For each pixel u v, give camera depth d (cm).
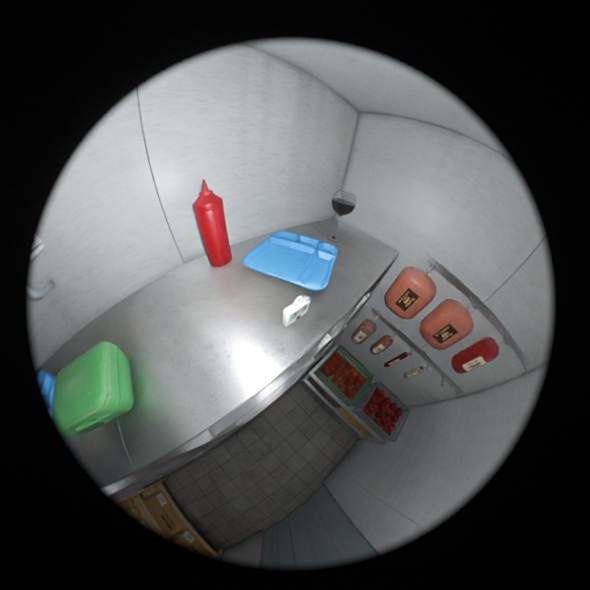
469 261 36.9
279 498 77.9
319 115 29.4
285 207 55.0
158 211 25.5
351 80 14.2
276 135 29.9
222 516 53.7
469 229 31.6
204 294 32.7
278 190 46.9
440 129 17.6
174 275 36.1
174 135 15.4
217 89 11.5
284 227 62.7
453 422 46.9
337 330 64.9
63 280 11.7
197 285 34.4
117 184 13.8
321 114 29.3
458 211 32.1
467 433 32.1
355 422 116.8
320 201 65.5
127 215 19.8
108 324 22.5
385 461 68.2
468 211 28.6
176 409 16.7
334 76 14.1
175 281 34.6
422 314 67.6
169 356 22.1
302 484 90.2
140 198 20.0
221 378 21.6
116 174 12.2
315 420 139.4
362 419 101.3
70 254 11.6
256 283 36.7
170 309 28.7
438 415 63.2
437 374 69.6
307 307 30.2
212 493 70.5
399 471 50.3
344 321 58.4
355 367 136.8
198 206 25.2
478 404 37.9
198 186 28.8
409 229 54.1
